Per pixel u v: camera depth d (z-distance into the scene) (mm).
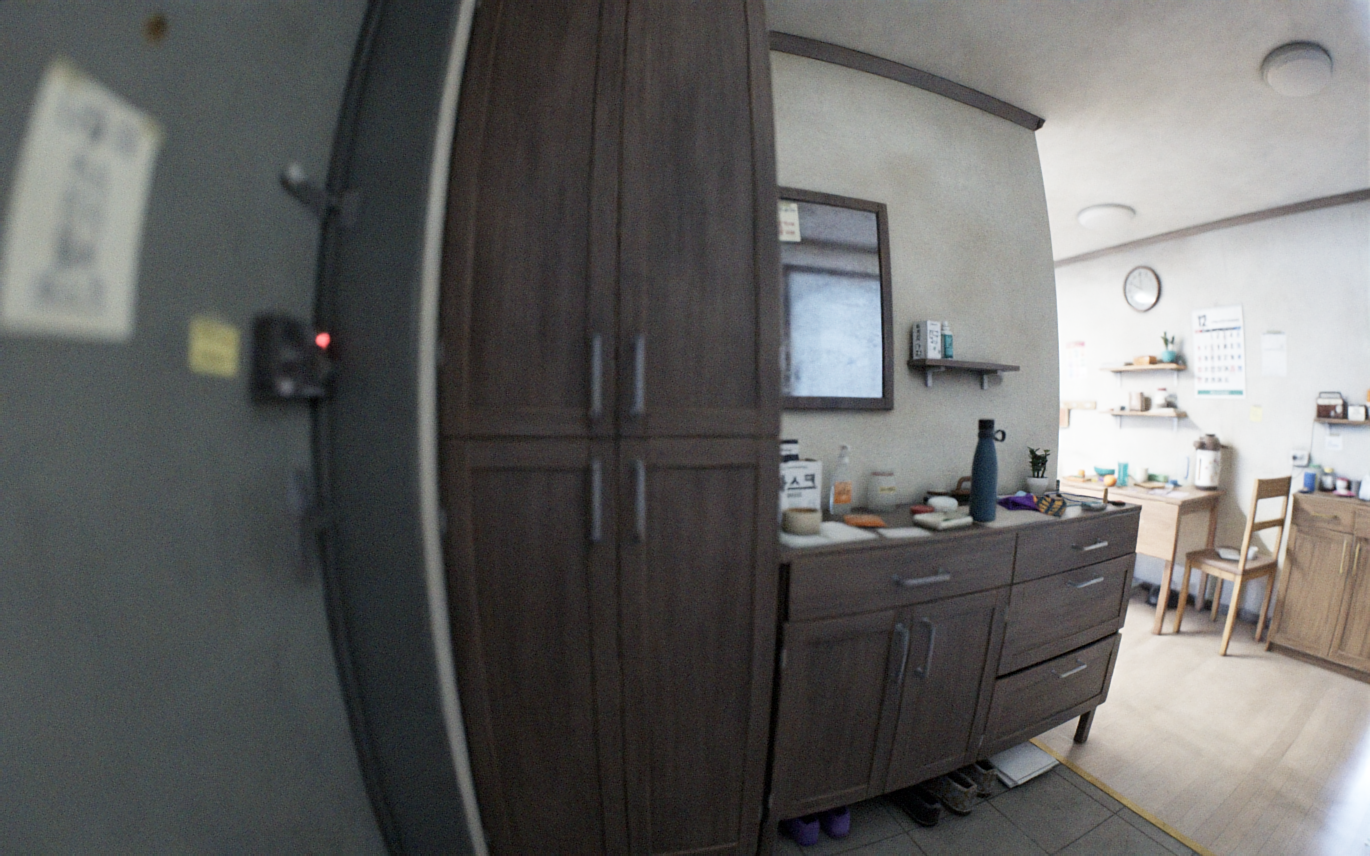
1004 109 1534
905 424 1505
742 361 981
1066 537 1179
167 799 257
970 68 1362
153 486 331
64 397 220
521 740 932
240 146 418
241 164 429
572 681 947
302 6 452
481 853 862
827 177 1422
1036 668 1191
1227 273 1923
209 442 426
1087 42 1045
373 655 721
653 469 959
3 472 157
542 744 941
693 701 997
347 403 700
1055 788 1147
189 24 266
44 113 142
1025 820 1053
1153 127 1349
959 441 1550
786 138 1393
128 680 258
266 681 487
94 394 254
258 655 481
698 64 936
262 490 535
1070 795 1094
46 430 201
